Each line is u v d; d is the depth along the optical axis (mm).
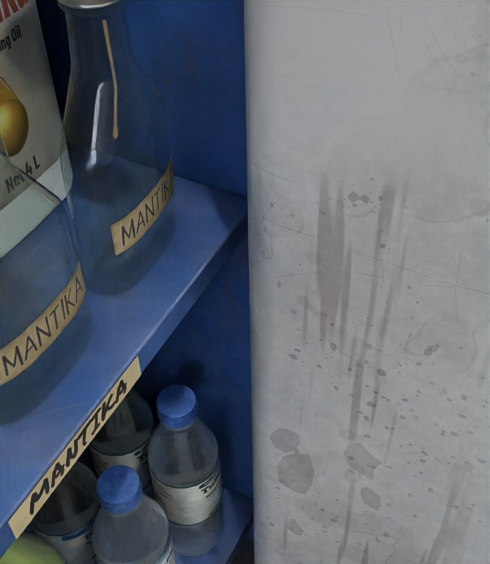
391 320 389
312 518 565
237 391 676
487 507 454
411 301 374
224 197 514
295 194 364
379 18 286
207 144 500
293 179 358
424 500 480
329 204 358
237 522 780
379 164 330
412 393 418
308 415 480
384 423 448
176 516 698
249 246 419
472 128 298
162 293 451
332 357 431
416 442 445
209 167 512
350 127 324
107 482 572
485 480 438
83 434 392
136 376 427
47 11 490
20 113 441
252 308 449
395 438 452
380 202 343
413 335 388
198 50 454
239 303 593
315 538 583
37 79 446
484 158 304
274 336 444
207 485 673
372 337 404
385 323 392
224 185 517
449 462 443
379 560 558
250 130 361
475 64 280
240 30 431
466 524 476
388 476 482
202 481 664
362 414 452
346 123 324
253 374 493
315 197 359
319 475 520
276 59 320
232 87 460
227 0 422
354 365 426
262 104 341
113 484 571
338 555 584
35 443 379
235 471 776
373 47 295
